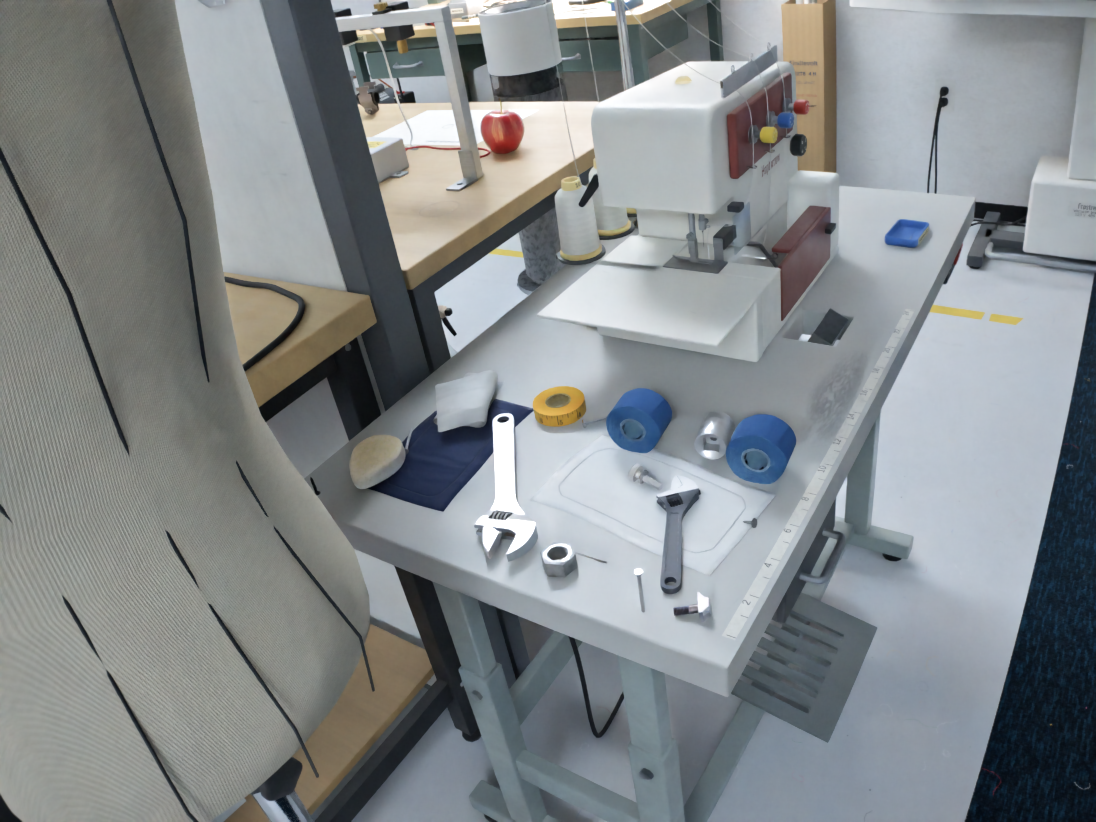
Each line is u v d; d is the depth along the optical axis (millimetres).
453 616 1051
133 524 428
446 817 1413
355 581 608
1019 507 1780
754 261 1132
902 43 2808
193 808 491
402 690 1409
